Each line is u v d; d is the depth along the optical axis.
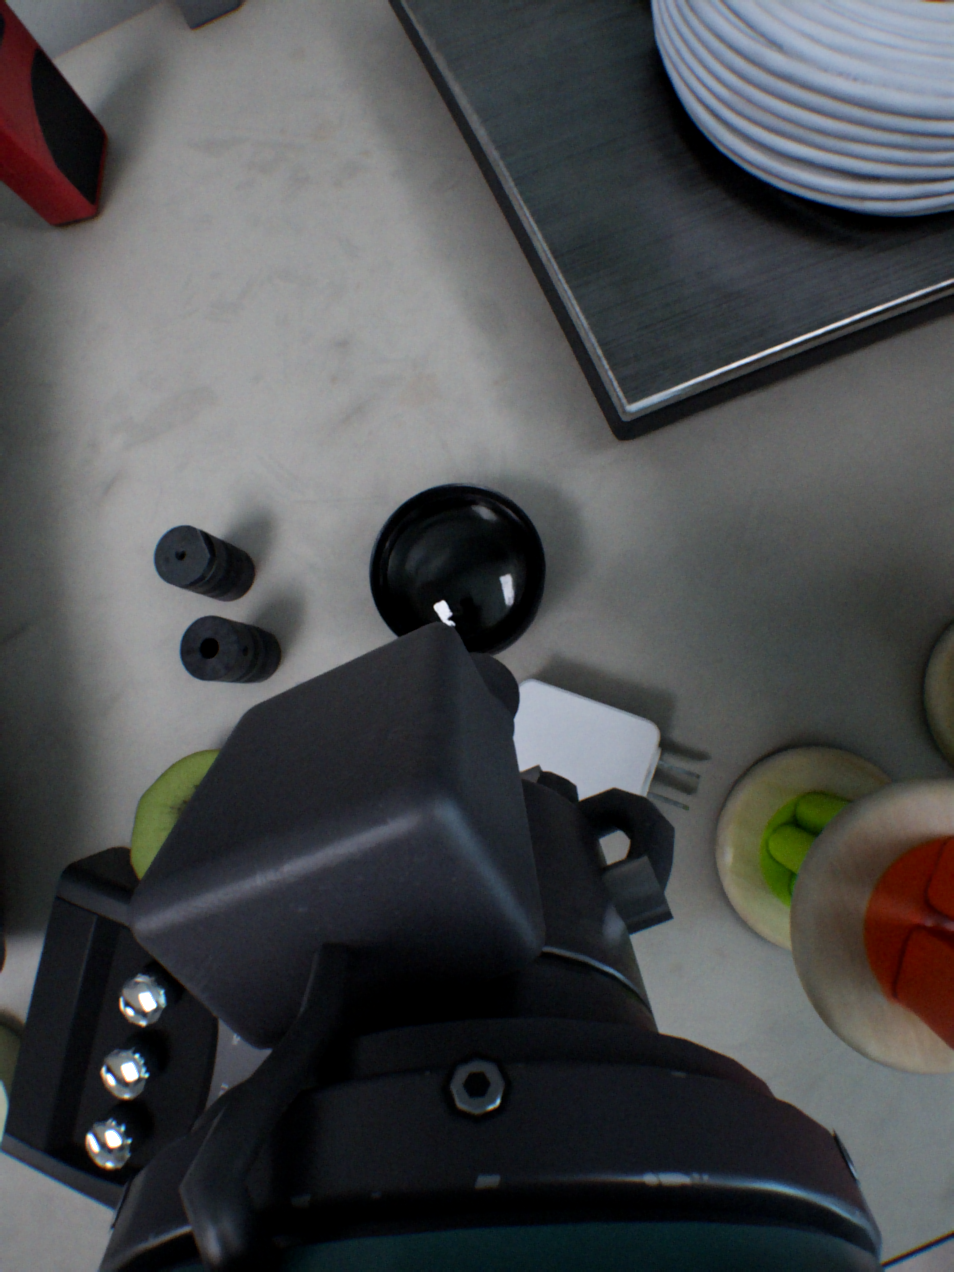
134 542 0.275
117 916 0.212
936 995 0.122
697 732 0.235
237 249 0.291
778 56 0.165
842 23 0.158
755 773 0.222
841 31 0.159
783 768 0.219
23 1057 0.209
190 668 0.223
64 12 0.320
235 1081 0.199
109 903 0.213
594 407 0.258
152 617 0.269
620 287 0.215
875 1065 0.210
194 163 0.302
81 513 0.281
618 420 0.227
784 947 0.213
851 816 0.147
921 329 0.245
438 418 0.265
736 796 0.222
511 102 0.231
